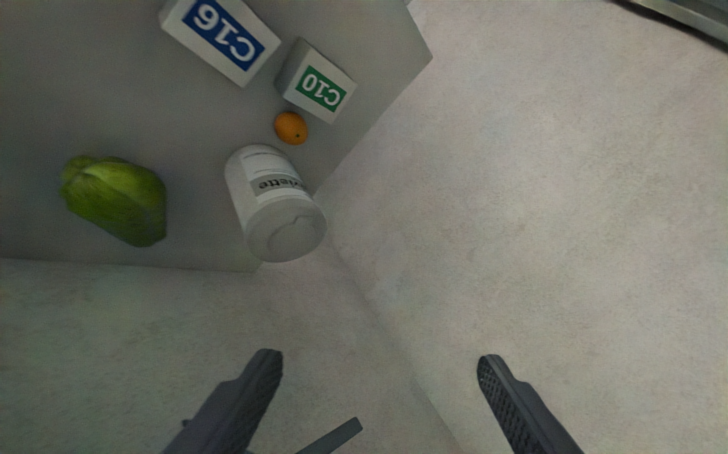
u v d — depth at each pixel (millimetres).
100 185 241
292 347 548
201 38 233
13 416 219
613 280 609
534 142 725
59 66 210
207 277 502
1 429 209
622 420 566
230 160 370
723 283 515
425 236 839
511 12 798
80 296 323
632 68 633
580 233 652
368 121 482
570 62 703
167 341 373
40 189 262
